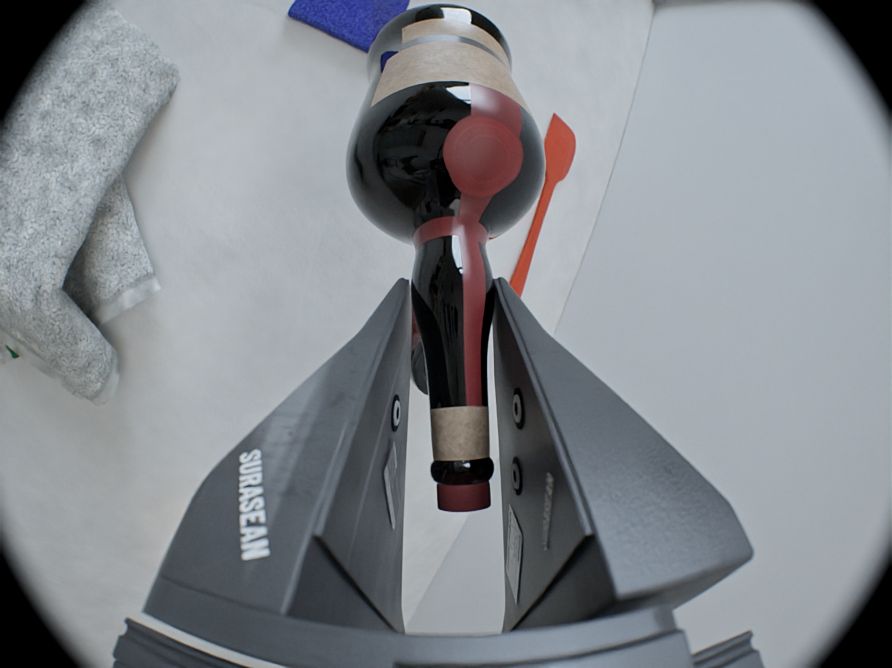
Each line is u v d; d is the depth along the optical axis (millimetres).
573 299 413
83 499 161
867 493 133
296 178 198
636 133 359
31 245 80
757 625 171
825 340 190
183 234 169
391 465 68
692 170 303
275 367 238
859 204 159
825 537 154
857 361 163
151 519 204
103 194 107
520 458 63
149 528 205
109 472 174
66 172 87
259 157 179
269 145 179
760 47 215
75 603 156
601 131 348
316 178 206
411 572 466
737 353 258
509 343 71
